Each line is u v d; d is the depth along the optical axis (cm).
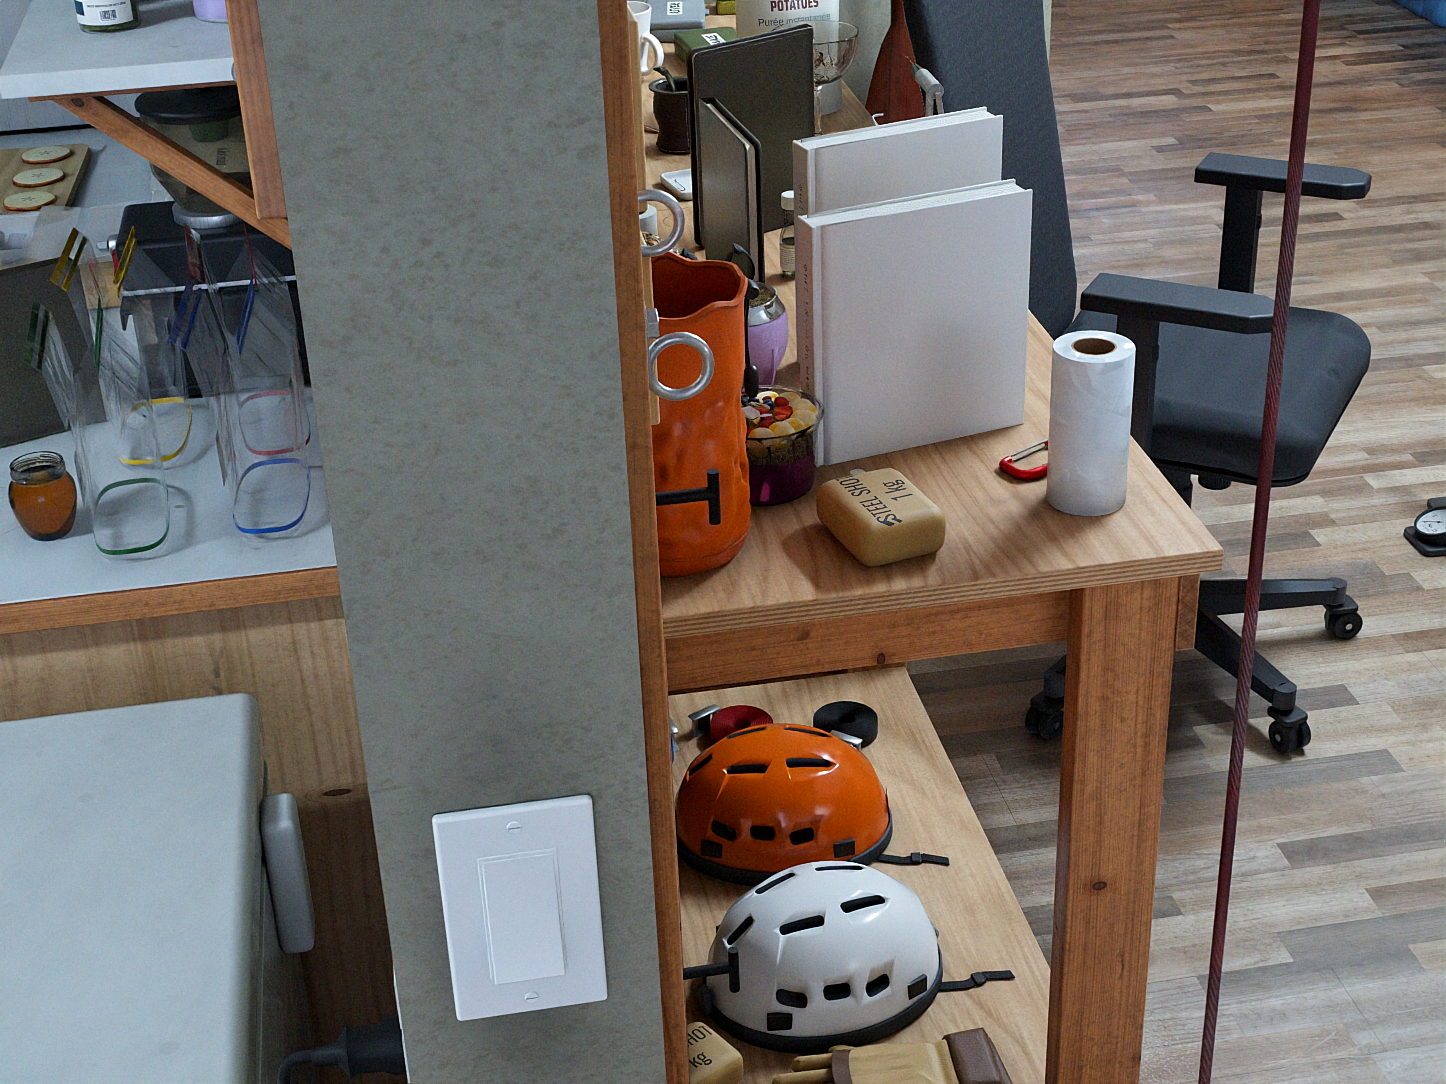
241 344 178.7
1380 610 345.5
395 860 91.8
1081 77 616.2
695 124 243.7
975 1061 219.8
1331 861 287.6
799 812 252.0
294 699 190.5
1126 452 186.8
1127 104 591.7
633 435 108.7
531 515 85.1
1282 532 369.9
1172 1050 256.2
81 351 206.2
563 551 86.1
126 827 160.0
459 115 76.9
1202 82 607.7
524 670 88.5
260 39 83.2
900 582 178.8
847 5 405.4
